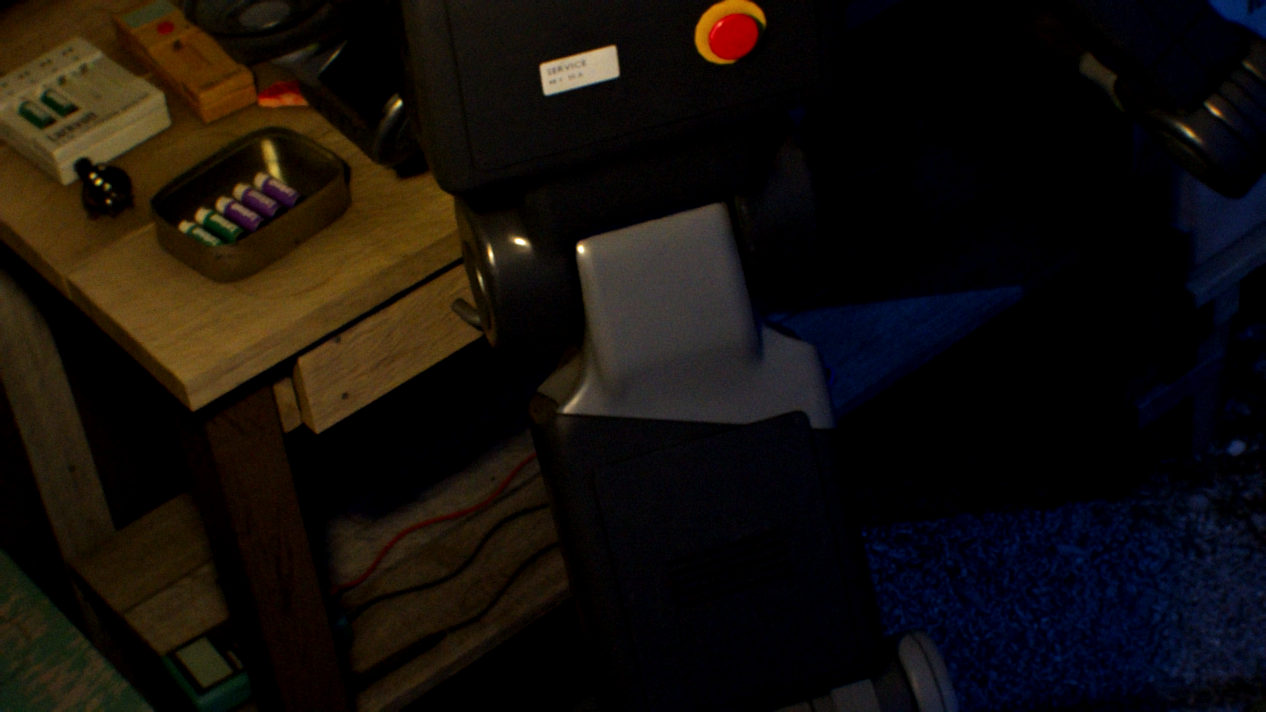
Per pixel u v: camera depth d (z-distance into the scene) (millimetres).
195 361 1974
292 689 2249
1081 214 2874
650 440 1847
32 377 2501
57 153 2132
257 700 2313
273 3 1644
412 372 2131
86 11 2351
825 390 1872
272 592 2175
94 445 2695
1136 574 2926
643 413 1842
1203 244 2863
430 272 2067
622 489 1848
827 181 2715
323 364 2061
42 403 2524
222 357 1974
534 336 1816
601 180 1758
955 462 3087
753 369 1852
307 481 2681
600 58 1669
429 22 1619
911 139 2836
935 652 1940
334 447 2715
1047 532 2987
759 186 1806
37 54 2307
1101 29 1759
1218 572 2916
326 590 2532
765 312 2805
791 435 1866
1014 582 2935
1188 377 2954
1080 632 2870
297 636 2221
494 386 2764
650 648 1873
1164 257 2826
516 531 2597
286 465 2114
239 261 2030
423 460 2687
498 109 1671
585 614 1882
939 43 3012
